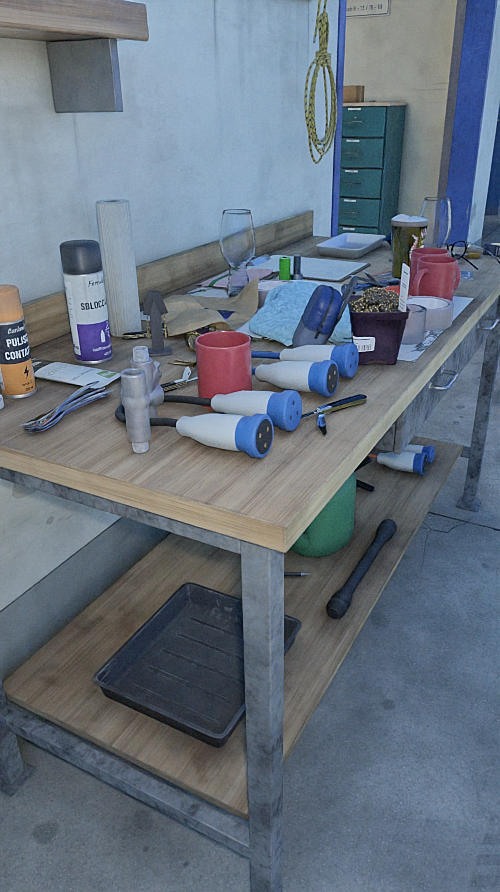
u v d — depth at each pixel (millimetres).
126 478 815
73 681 1351
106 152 1348
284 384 1034
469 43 3939
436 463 2133
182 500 775
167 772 1165
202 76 1573
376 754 1459
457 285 1484
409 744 1481
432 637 1773
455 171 4258
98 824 1327
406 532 1797
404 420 1284
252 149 1837
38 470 881
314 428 931
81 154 1290
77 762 1224
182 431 885
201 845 1287
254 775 967
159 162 1500
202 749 1205
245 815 1096
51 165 1231
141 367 908
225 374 959
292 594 1579
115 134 1360
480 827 1310
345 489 1666
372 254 1963
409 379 1087
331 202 2379
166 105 1481
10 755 1377
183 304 1427
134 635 1394
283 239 2067
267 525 728
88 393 1011
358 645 1751
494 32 3949
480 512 2303
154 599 1570
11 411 998
